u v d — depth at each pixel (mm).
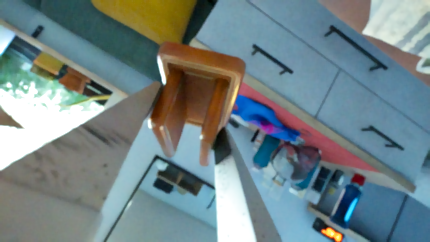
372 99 536
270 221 95
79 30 747
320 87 509
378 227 977
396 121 548
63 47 805
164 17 645
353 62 529
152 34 703
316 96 506
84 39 820
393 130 545
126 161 835
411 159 553
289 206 961
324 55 514
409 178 550
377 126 536
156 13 637
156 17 644
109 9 686
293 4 502
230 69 127
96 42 759
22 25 781
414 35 163
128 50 766
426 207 1033
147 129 854
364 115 530
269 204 943
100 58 829
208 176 895
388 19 164
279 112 515
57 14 731
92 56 823
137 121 84
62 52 804
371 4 196
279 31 493
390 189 996
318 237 984
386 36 178
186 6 637
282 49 493
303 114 489
